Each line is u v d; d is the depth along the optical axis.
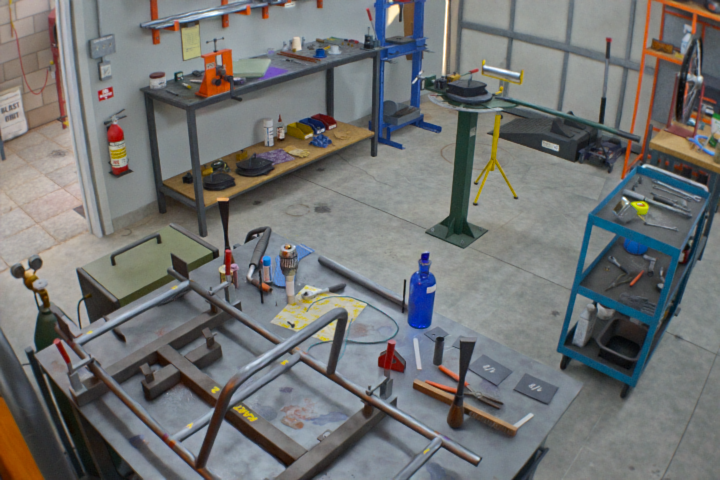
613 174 4.907
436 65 6.252
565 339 2.888
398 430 1.427
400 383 1.565
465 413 1.467
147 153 4.003
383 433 1.419
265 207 4.302
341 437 1.356
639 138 3.093
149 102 3.802
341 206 4.324
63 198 4.428
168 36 3.784
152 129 3.897
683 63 2.898
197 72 3.955
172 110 4.035
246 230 4.029
